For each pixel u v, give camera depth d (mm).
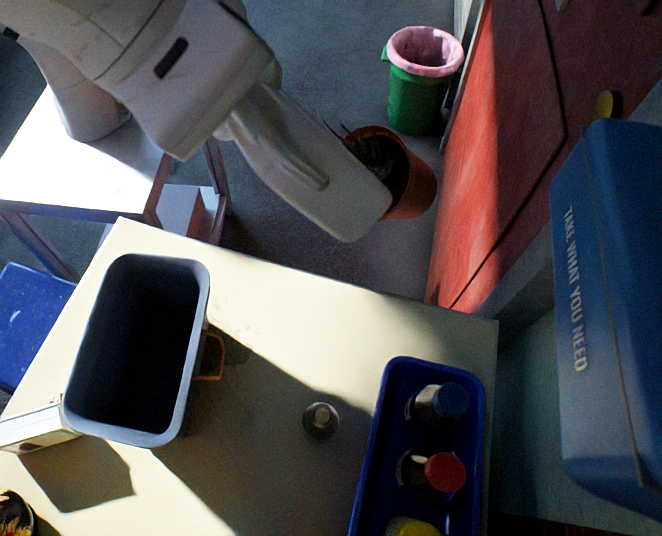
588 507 309
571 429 187
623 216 195
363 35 2135
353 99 1841
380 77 1905
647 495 148
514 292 471
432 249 1302
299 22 2303
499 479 461
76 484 468
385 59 1504
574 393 192
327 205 203
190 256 663
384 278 1296
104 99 882
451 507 385
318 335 548
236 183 1652
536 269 423
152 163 847
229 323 582
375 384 492
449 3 2216
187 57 186
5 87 2408
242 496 436
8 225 956
